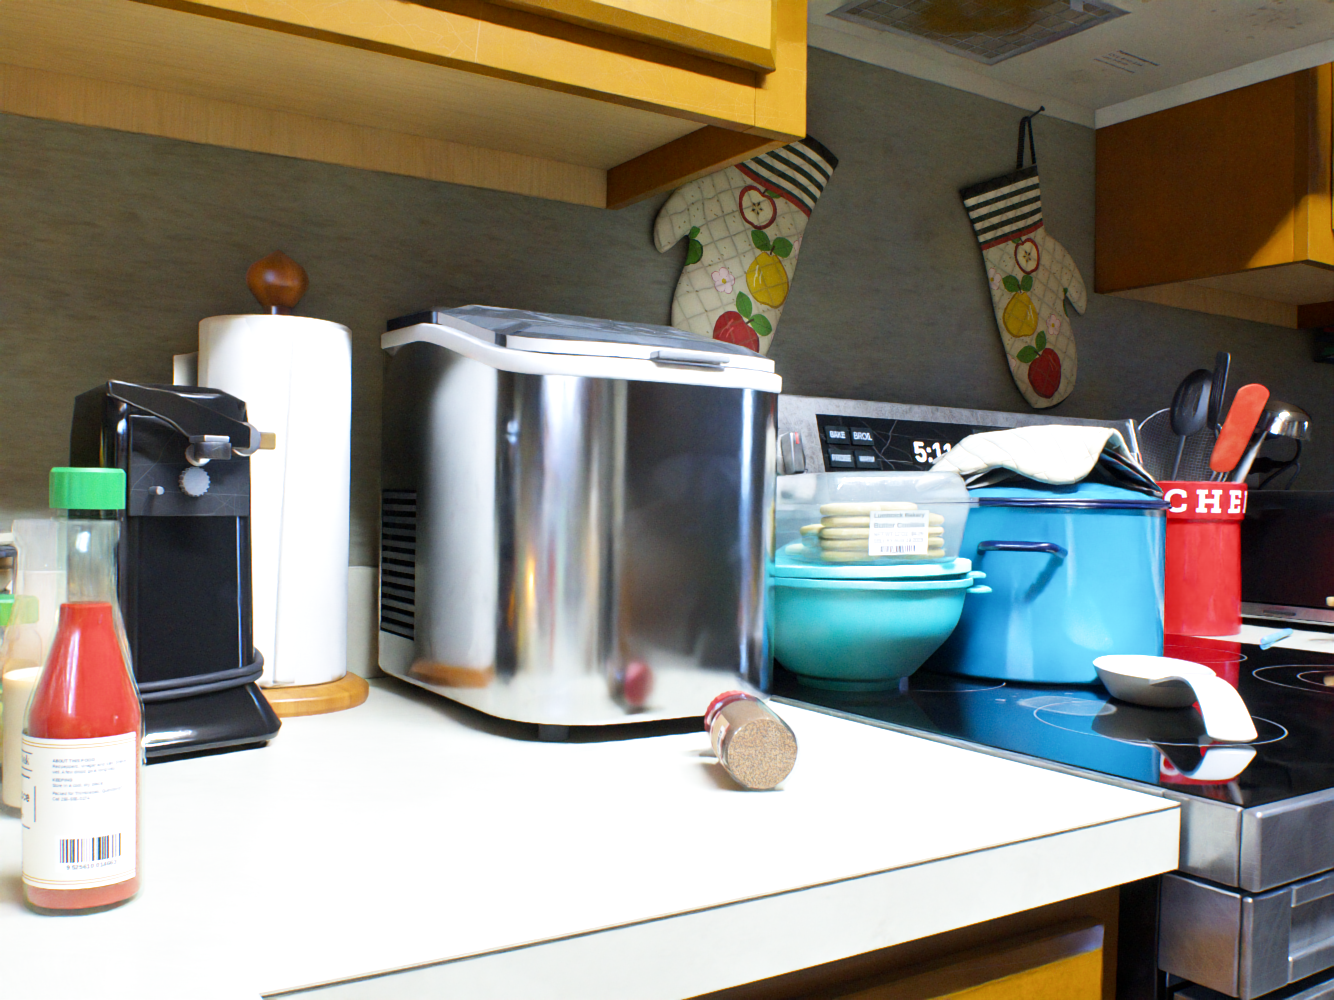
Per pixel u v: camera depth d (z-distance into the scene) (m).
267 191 1.019
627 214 1.214
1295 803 0.645
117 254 0.955
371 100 0.986
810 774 0.717
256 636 0.862
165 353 0.976
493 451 0.811
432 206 1.100
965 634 1.088
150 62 0.899
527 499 0.790
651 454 0.801
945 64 1.449
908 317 1.428
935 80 1.440
